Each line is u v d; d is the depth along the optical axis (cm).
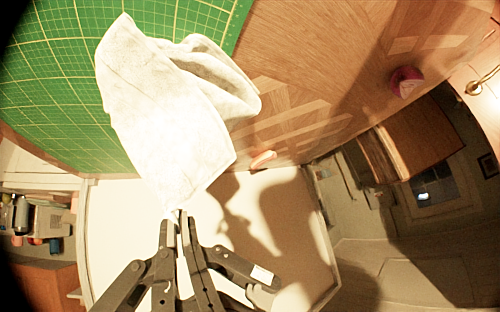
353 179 183.8
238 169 55.8
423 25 7.8
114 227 25.7
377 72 17.6
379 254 107.5
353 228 176.1
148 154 9.4
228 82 13.4
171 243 6.6
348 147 192.0
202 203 45.8
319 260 56.7
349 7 8.1
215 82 12.8
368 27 10.1
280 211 60.8
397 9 7.1
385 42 11.8
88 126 11.2
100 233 21.9
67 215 29.7
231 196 52.9
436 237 71.4
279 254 49.8
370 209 156.2
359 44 12.5
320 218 67.6
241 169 57.0
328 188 225.5
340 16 9.1
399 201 122.2
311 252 57.1
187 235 7.7
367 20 9.2
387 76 18.7
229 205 50.7
